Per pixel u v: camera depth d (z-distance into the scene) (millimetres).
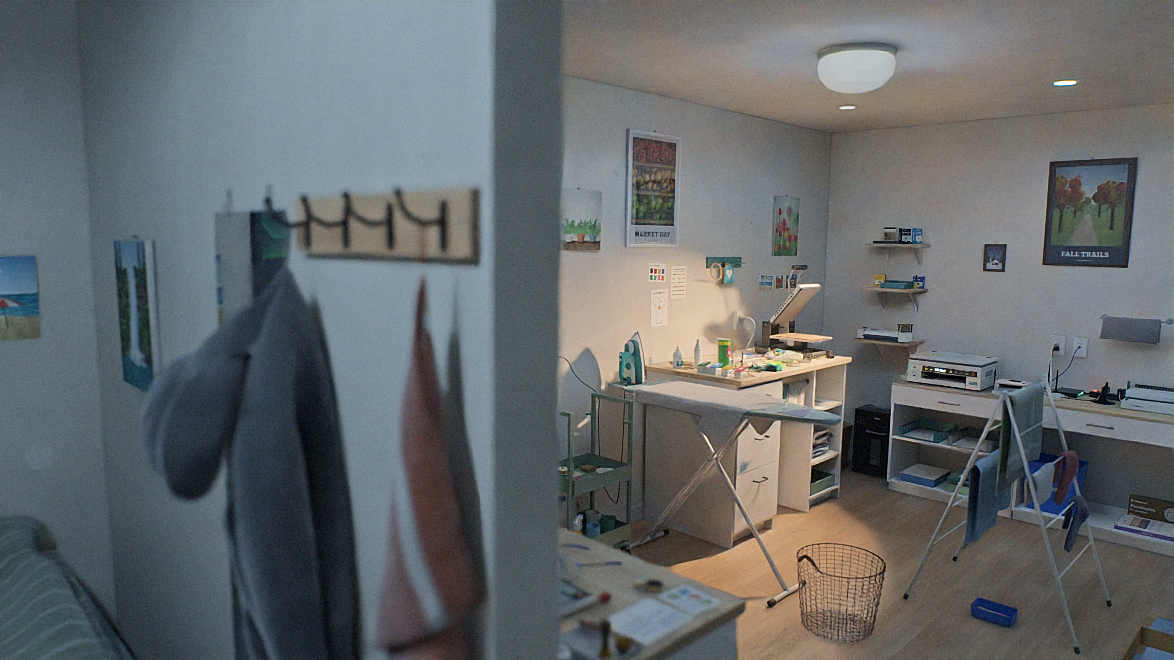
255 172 1454
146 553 2216
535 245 1009
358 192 1182
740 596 3486
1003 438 3213
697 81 3864
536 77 984
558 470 1077
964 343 5058
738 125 4788
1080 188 4508
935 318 5180
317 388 1250
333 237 1211
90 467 2458
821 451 4719
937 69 3507
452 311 1028
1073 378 4619
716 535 4080
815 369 4422
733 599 1600
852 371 5634
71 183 2351
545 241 1020
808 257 5540
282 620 1152
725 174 4738
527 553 1049
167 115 1794
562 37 1008
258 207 1456
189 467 1095
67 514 2423
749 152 4899
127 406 2238
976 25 2787
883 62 3081
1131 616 3305
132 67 1965
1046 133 4622
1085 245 4514
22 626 1728
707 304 4730
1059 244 4611
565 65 3543
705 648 1509
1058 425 3472
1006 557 3937
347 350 1245
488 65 936
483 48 940
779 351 4631
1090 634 3151
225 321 1193
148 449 1222
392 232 1080
